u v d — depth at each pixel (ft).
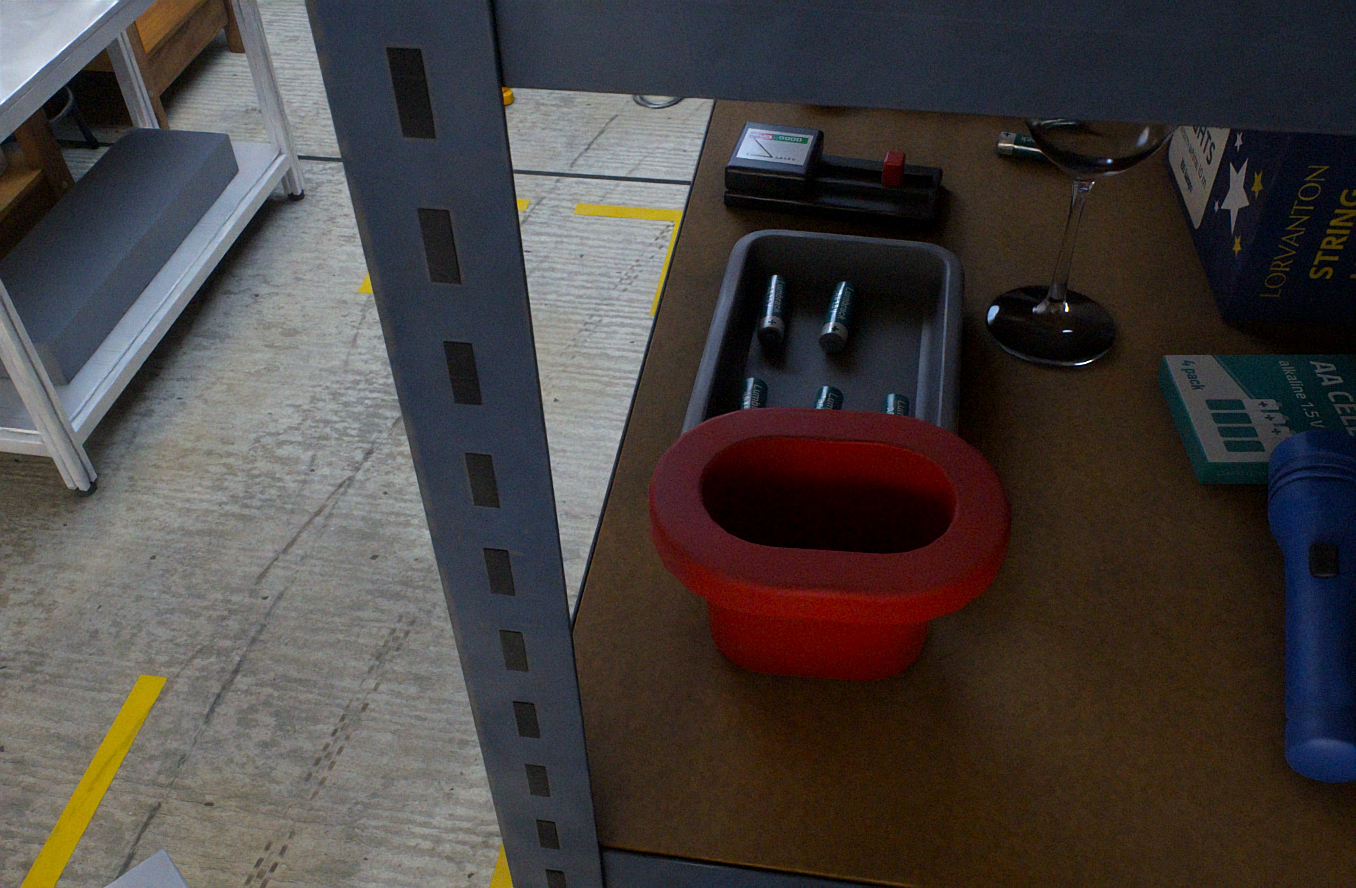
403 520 7.580
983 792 1.590
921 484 1.644
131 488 7.835
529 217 9.948
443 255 0.926
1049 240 2.467
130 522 7.622
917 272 2.316
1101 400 2.122
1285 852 1.521
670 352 2.243
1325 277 2.183
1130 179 2.620
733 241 2.490
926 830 1.553
